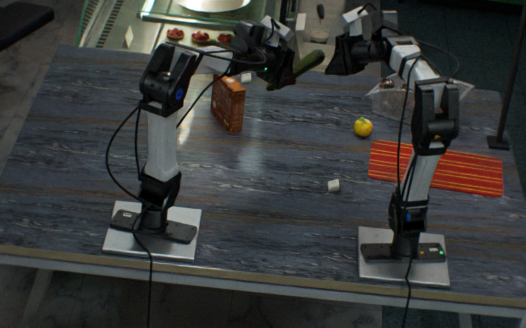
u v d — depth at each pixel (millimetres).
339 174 3311
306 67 3155
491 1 6462
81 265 2920
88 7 4022
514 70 3406
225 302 4134
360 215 3147
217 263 2911
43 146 3291
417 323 4130
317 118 3567
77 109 3481
